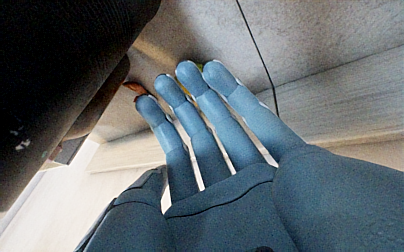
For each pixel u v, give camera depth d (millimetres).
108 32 89
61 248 372
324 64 193
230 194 56
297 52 185
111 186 392
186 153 104
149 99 93
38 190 793
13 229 682
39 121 61
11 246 581
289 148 61
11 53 50
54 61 62
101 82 102
